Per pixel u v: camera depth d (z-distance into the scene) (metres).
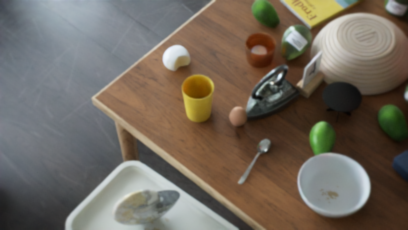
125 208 1.429
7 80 2.712
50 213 2.364
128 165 1.597
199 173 1.583
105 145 2.524
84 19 2.901
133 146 1.869
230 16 1.876
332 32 1.738
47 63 2.760
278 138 1.637
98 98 1.716
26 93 2.672
